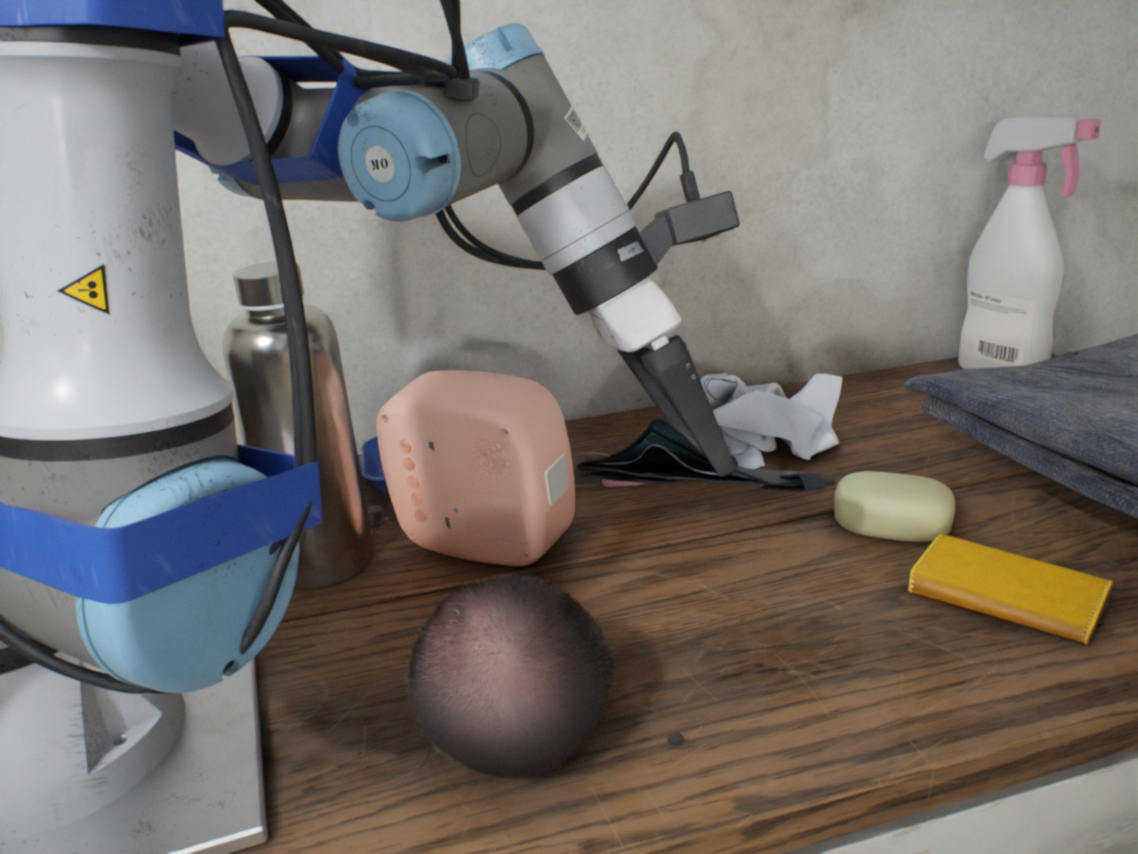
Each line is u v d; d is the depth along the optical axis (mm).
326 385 584
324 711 511
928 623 550
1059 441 565
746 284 875
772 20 787
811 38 802
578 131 535
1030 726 467
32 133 292
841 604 574
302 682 536
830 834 444
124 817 433
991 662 514
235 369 568
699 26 773
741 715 488
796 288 891
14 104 290
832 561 619
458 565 643
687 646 545
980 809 486
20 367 314
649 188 815
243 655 357
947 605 566
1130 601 557
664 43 771
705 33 776
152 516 310
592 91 770
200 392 338
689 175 554
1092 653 515
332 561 621
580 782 452
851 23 806
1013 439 614
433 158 450
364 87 467
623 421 856
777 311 895
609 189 542
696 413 535
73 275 306
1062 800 503
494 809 439
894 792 445
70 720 426
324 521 608
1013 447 609
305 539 609
